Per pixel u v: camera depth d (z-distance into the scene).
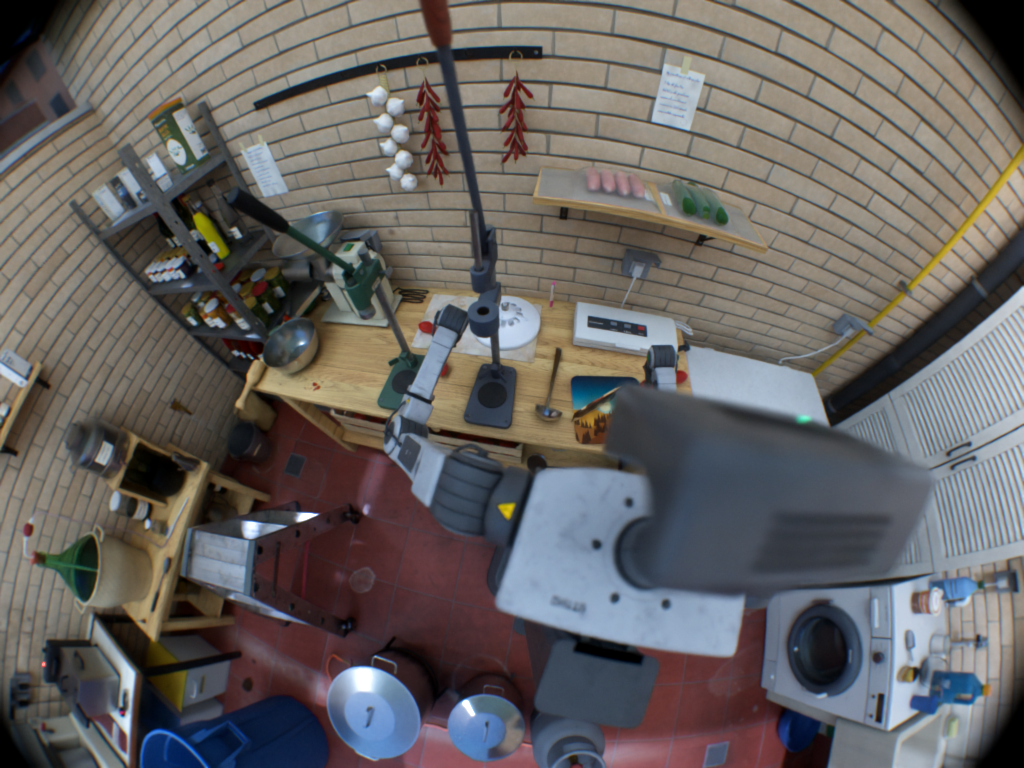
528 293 1.169
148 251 0.884
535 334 1.049
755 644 1.113
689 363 1.043
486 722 0.833
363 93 0.570
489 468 0.377
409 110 0.618
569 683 0.245
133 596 0.670
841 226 0.558
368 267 0.635
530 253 1.004
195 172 0.588
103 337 0.740
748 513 0.089
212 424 1.494
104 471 0.679
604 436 0.876
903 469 0.075
